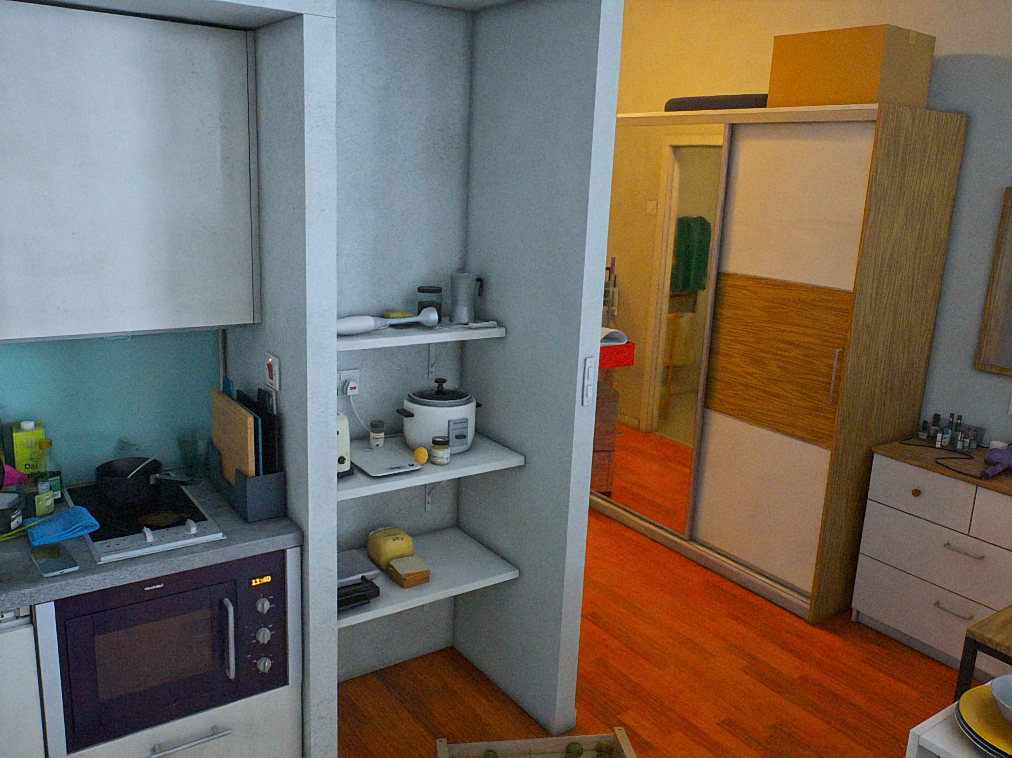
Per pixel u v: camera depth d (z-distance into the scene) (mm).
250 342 2332
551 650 2751
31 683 1849
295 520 2174
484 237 2839
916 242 3401
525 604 2849
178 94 2005
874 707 3020
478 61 2769
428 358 2952
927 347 3624
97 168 1940
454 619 3260
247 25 2031
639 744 2767
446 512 3139
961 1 3410
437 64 2735
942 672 3259
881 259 3285
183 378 2475
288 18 1899
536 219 2597
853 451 3463
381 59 2623
